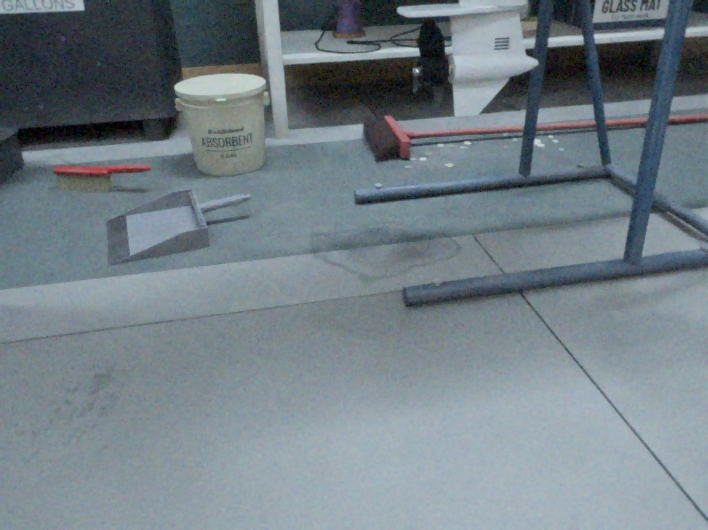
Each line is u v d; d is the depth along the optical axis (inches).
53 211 59.00
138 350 39.12
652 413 33.03
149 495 29.08
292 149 73.75
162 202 57.98
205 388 35.71
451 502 28.27
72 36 69.33
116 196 61.97
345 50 78.12
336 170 67.04
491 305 42.66
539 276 43.52
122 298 44.72
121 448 31.76
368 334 40.00
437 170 66.24
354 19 85.86
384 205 58.34
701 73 102.91
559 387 35.02
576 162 67.26
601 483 29.03
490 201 58.52
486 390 34.94
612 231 52.26
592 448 30.95
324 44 82.45
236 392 35.33
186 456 31.15
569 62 107.84
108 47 70.63
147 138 77.52
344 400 34.49
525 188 61.14
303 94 97.85
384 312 42.22
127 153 73.91
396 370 36.70
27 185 65.24
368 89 99.72
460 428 32.37
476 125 80.53
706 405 33.49
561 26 90.48
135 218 56.73
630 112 83.83
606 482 29.08
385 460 30.57
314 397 34.78
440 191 59.58
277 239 52.53
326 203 59.11
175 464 30.70
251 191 62.29
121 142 77.81
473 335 39.61
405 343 39.04
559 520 27.31
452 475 29.64
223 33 94.44
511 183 60.72
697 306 41.94
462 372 36.38
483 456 30.64
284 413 33.70
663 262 45.13
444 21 100.32
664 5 86.23
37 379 36.86
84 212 58.62
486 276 43.61
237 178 65.63
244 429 32.71
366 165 68.19
